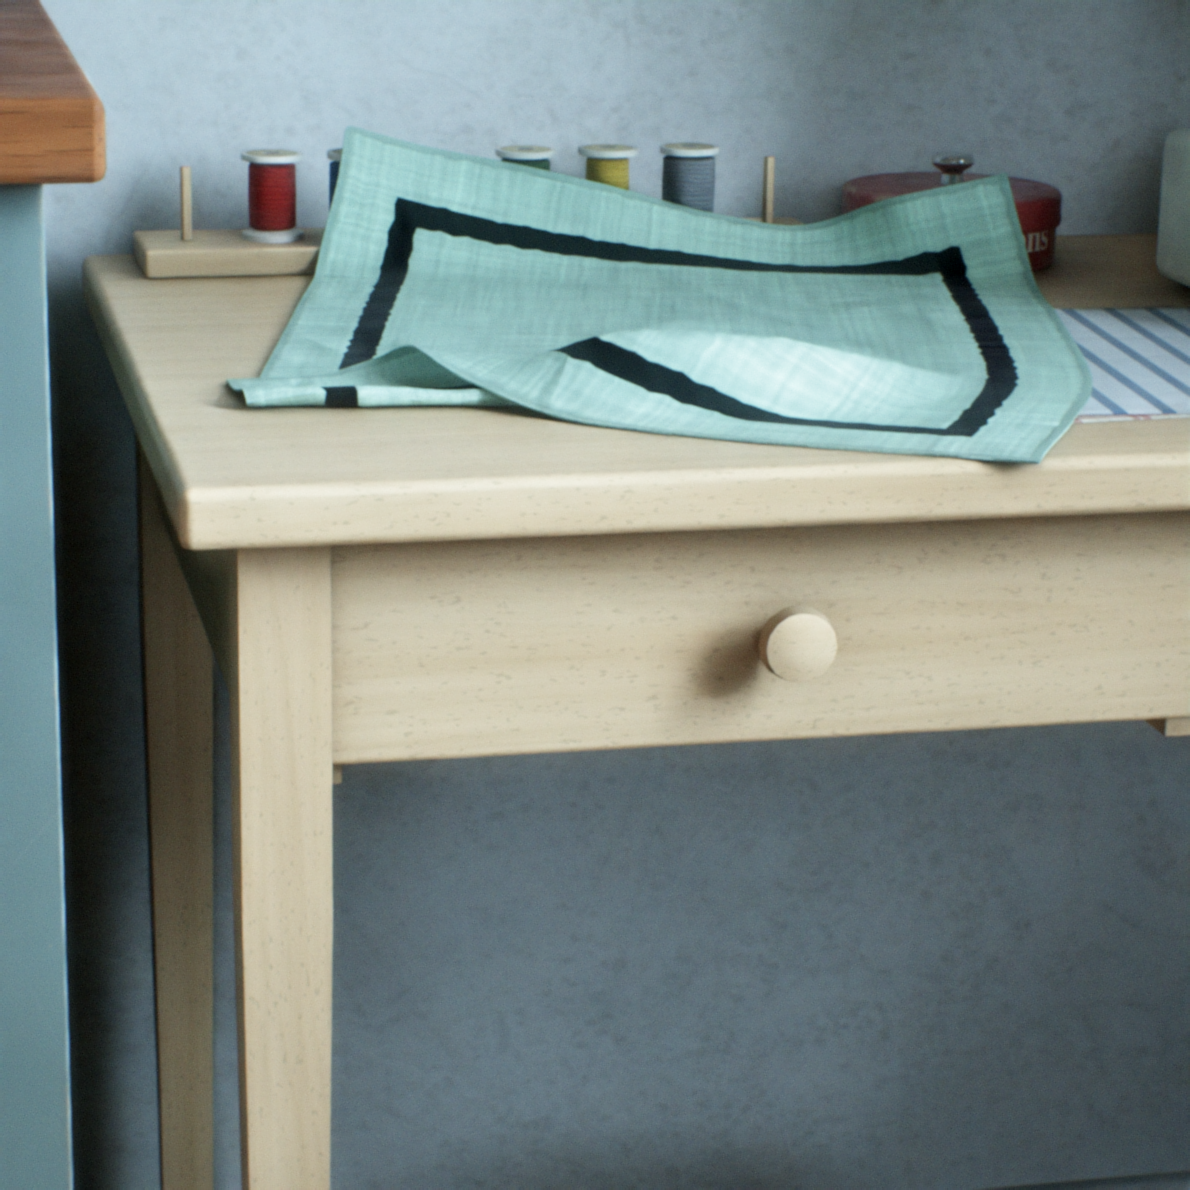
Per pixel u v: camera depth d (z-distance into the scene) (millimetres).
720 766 1763
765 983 1806
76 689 1670
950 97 1687
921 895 1813
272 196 1538
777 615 1195
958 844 1809
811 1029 1821
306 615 1166
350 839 1727
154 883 1624
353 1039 1759
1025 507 1192
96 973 1715
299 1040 1212
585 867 1762
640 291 1501
